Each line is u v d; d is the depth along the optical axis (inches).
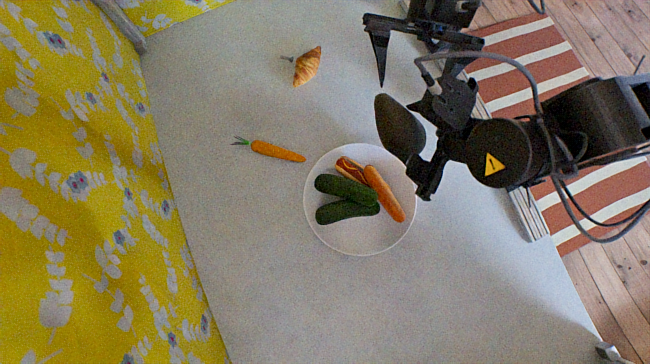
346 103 31.13
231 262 27.89
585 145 8.62
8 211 11.16
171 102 31.57
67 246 13.44
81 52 20.79
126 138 23.73
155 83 32.15
